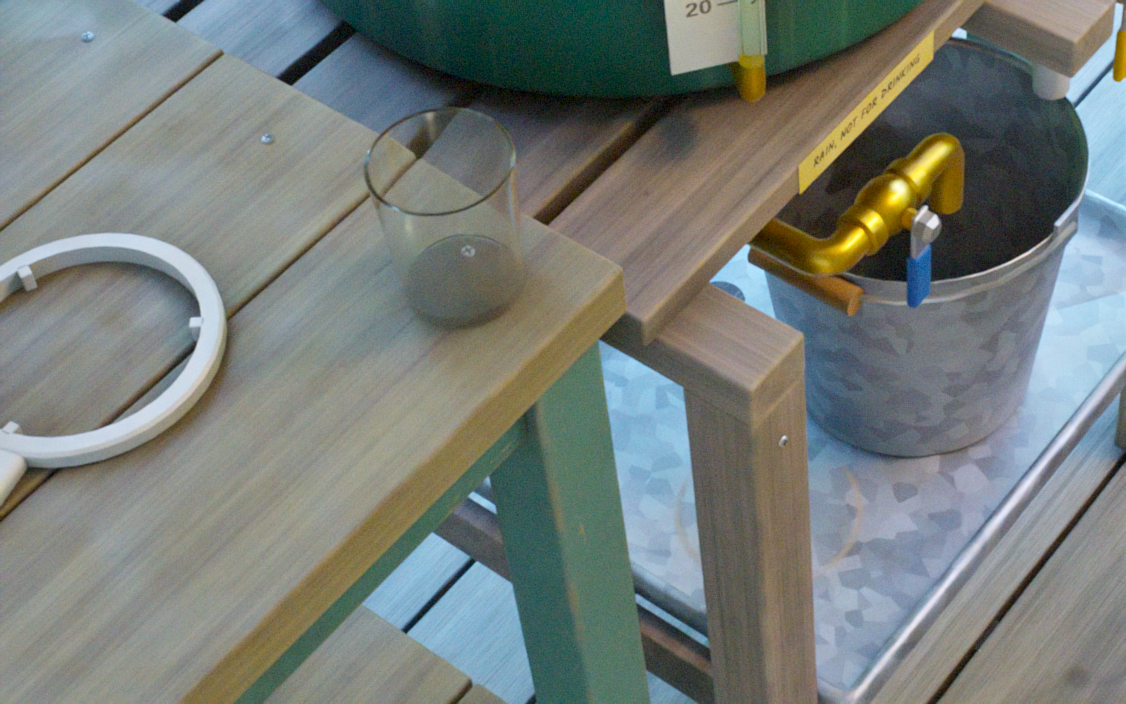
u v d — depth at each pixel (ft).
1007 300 5.503
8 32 4.453
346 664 5.687
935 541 5.812
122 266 4.017
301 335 3.885
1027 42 5.046
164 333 3.907
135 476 3.704
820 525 5.866
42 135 4.253
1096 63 8.389
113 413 3.798
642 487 5.981
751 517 4.679
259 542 3.601
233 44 4.984
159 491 3.680
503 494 4.348
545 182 4.646
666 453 6.051
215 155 4.190
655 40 4.585
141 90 4.319
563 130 4.744
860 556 5.795
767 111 4.746
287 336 3.885
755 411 4.416
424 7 4.660
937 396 5.752
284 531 3.613
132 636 3.497
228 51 4.970
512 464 4.235
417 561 7.085
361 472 3.682
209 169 4.167
